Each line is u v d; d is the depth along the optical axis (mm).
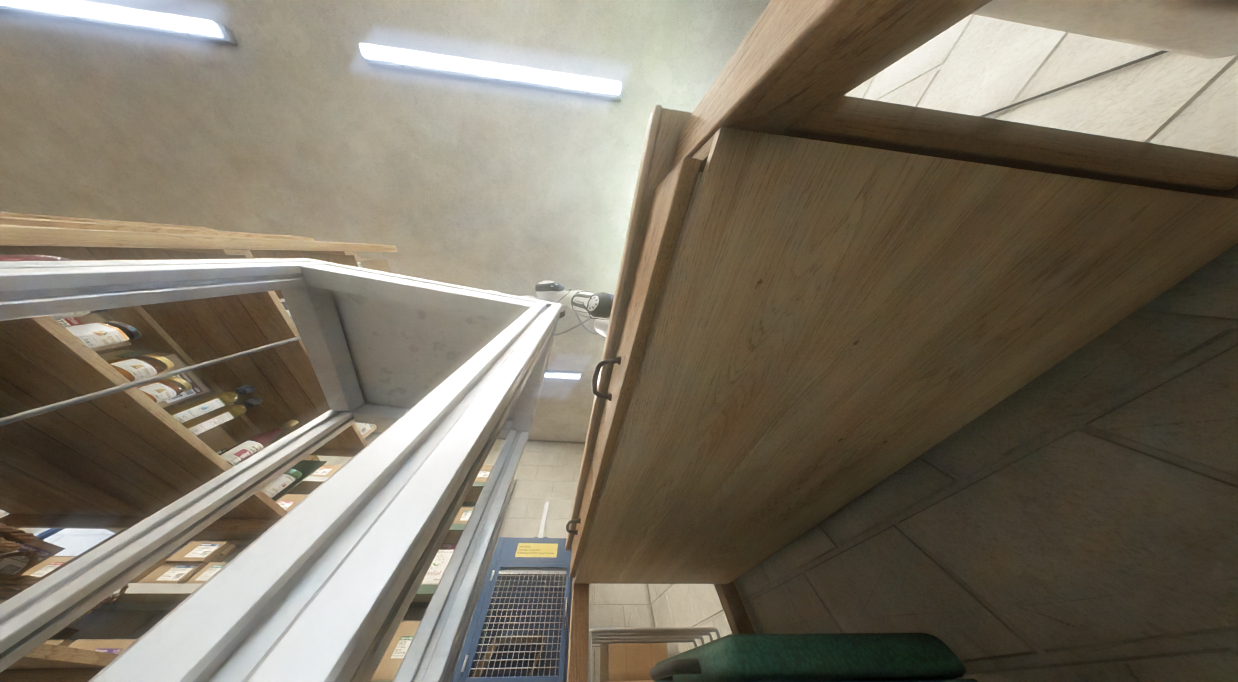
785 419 443
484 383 160
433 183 1753
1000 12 257
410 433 105
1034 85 470
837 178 241
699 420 440
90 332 572
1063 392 404
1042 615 398
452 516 100
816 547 753
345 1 1302
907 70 678
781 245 276
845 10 115
